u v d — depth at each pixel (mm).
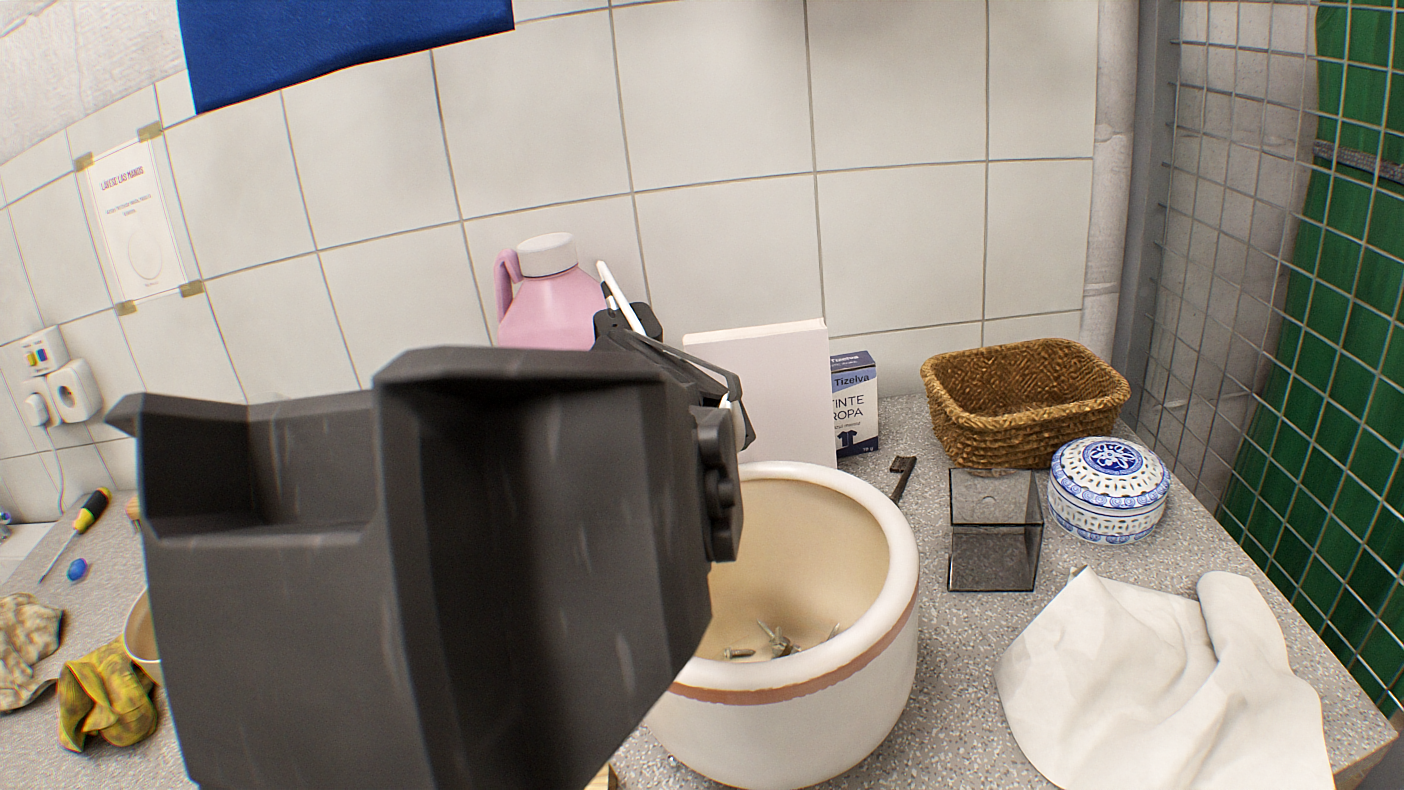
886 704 367
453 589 66
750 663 317
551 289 608
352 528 66
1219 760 381
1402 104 540
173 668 53
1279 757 382
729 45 650
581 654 78
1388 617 633
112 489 694
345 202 630
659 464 83
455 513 69
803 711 324
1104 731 427
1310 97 792
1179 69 681
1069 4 686
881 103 707
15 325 537
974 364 798
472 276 704
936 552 617
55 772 286
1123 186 808
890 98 706
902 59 688
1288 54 515
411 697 57
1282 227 881
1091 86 735
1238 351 968
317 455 80
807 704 322
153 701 396
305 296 664
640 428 82
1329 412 731
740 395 377
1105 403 681
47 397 566
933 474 724
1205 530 610
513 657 77
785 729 327
